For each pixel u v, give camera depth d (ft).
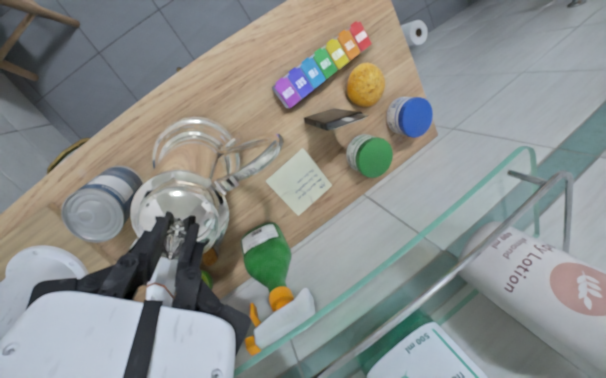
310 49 1.318
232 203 1.467
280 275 1.181
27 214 1.146
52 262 1.147
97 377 0.272
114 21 2.941
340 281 1.273
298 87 1.283
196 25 3.248
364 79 1.342
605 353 0.385
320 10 1.265
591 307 0.422
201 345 0.360
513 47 2.161
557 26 2.011
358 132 1.561
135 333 0.332
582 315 0.428
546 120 1.295
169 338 0.349
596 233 0.777
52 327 0.300
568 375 0.576
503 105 1.611
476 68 2.242
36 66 2.821
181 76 1.179
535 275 0.523
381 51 1.435
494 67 2.072
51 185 1.144
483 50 2.466
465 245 0.695
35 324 0.295
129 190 1.090
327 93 1.424
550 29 2.039
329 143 1.527
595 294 0.430
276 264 1.224
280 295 1.042
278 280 1.144
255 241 1.406
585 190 0.904
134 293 0.479
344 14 1.306
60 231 1.170
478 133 1.553
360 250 1.362
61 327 0.304
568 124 1.187
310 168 1.540
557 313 0.464
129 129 1.182
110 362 0.291
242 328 0.459
